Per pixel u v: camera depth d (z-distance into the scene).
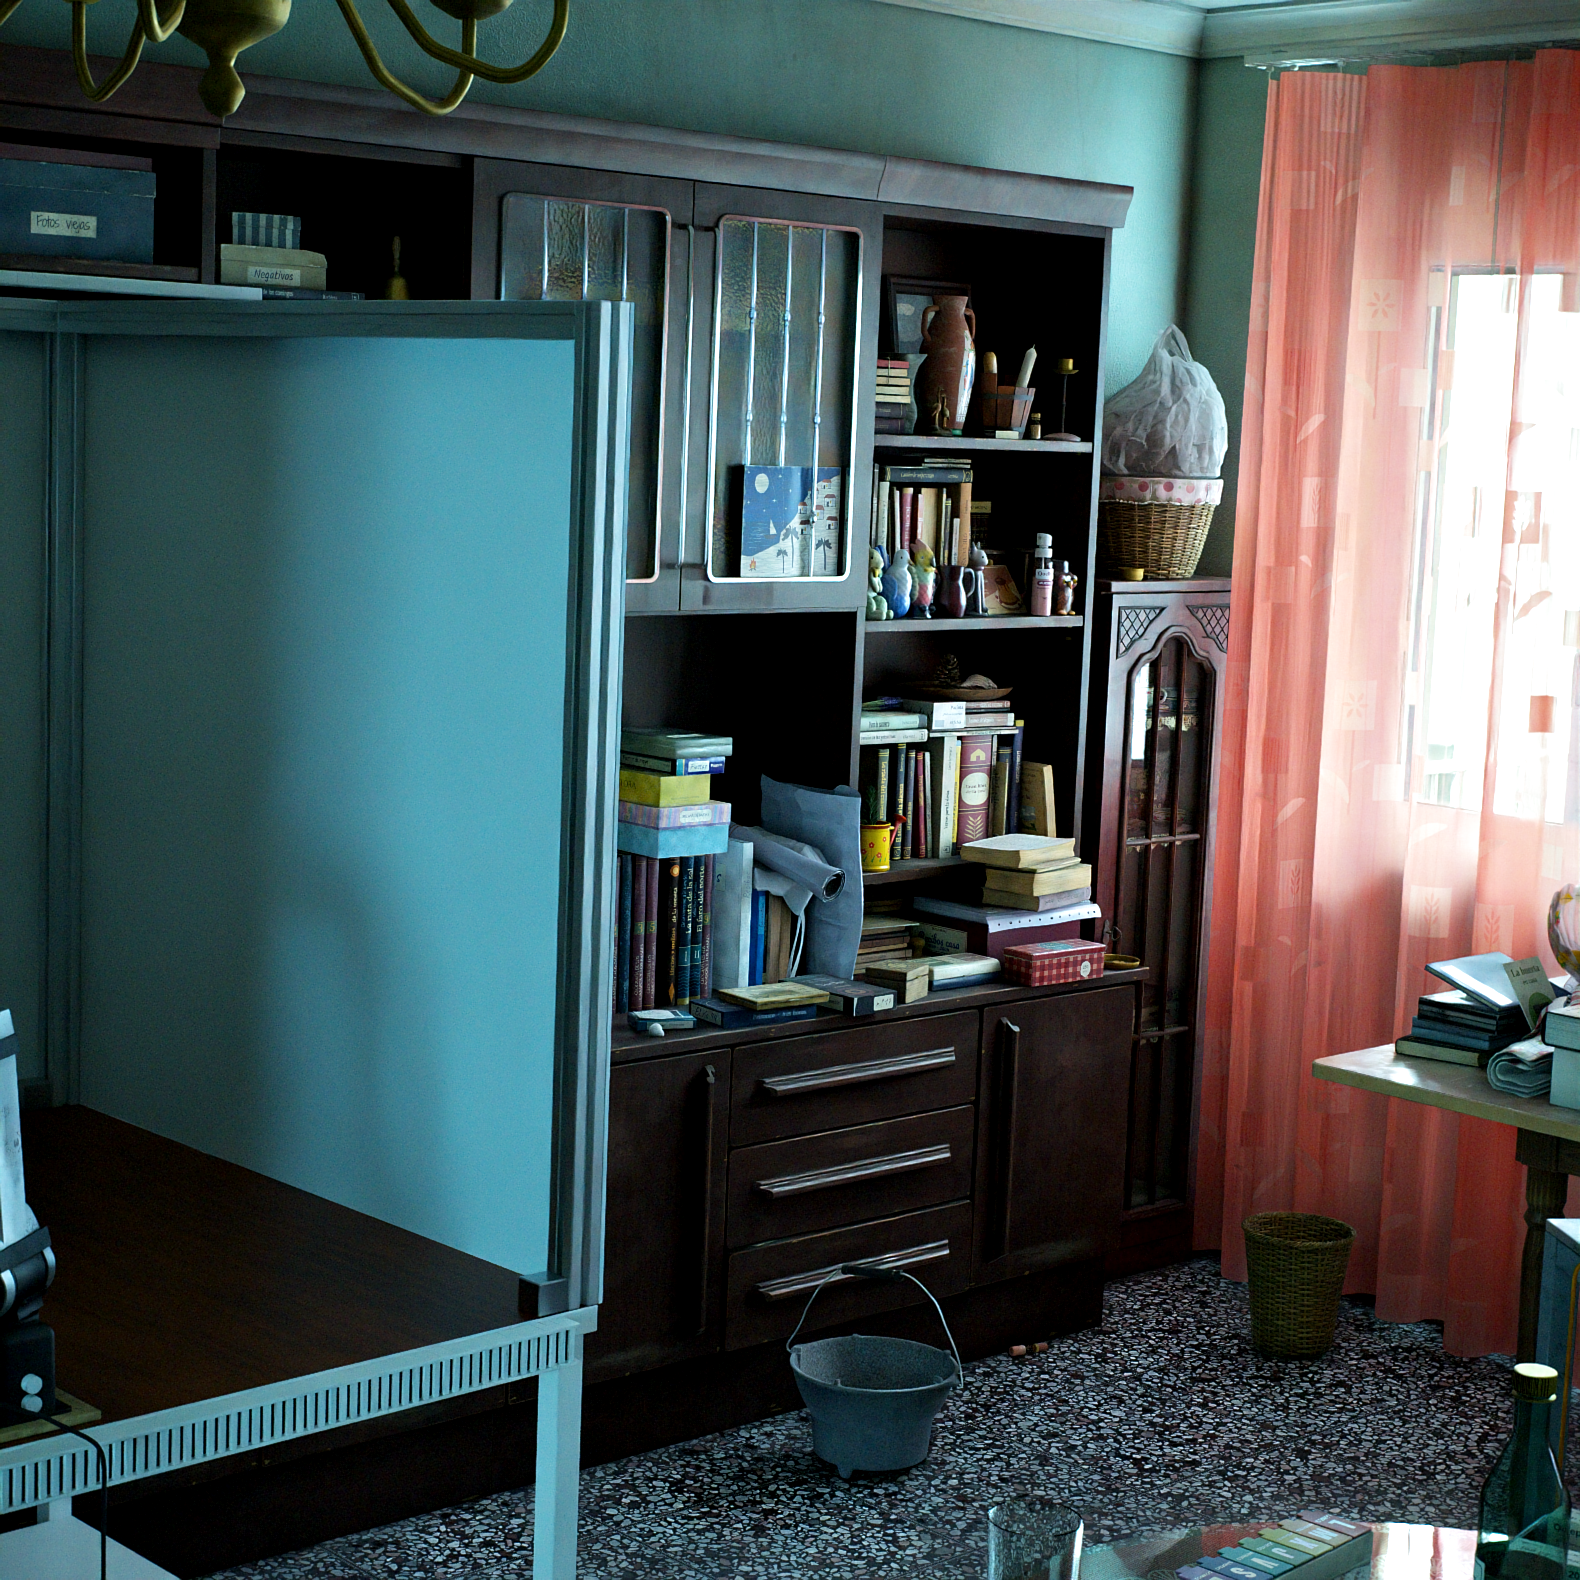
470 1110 3.182
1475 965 4.679
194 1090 3.592
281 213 4.503
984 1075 5.218
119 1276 3.069
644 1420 4.800
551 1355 2.962
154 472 3.570
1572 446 5.188
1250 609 5.828
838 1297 5.019
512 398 3.051
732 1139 4.810
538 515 3.032
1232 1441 4.979
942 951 5.402
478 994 3.158
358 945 3.317
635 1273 4.699
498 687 3.099
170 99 4.033
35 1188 3.392
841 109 5.302
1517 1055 4.389
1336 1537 2.518
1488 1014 4.544
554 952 3.058
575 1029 2.977
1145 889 5.809
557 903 3.049
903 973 5.036
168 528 3.555
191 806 3.556
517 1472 4.626
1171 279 5.987
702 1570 4.331
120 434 3.622
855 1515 4.573
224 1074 3.540
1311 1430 5.050
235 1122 3.528
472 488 3.110
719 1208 4.810
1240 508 5.792
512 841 3.098
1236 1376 5.323
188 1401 2.697
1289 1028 5.813
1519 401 5.241
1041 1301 5.459
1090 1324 5.567
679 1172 4.738
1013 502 5.634
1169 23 5.830
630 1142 4.657
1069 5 5.628
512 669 3.080
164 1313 2.952
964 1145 5.205
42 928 3.761
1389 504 5.496
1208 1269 5.997
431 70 4.683
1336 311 5.621
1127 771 5.707
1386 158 5.388
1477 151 5.299
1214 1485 4.767
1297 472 5.616
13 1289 2.584
